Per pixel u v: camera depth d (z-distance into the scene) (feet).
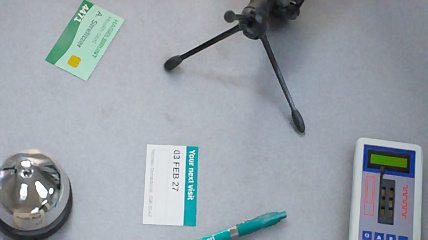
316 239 4.000
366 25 4.430
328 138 4.194
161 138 4.208
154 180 4.122
